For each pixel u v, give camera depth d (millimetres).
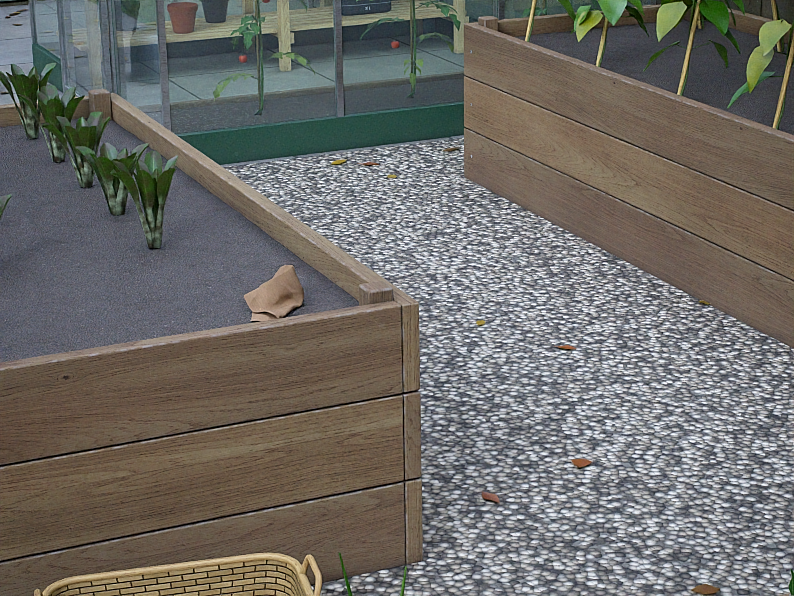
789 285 4513
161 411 3167
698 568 3434
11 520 3112
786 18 6385
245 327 3202
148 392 3147
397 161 6359
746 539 3545
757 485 3780
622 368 4428
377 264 5245
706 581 3384
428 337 4658
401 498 3418
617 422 4109
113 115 4970
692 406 4192
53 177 4407
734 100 4695
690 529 3590
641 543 3536
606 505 3700
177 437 3194
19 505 3110
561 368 4435
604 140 5244
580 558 3480
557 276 5114
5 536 3116
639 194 5109
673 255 4990
